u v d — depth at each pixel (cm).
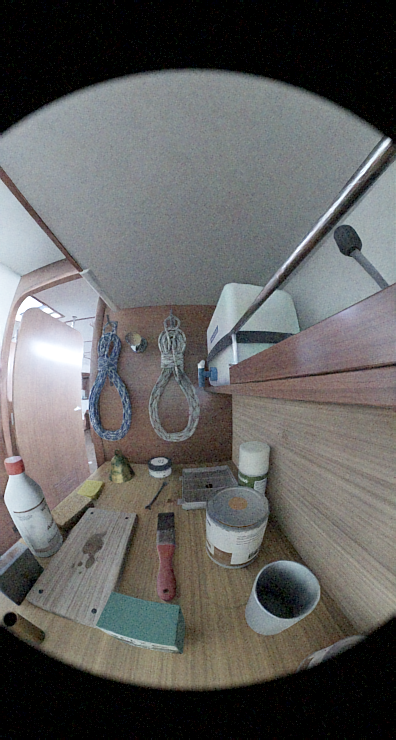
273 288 10.5
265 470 24.0
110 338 51.0
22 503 9.9
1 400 49.7
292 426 22.3
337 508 9.9
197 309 59.9
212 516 17.2
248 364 16.4
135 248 28.1
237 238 26.1
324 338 5.9
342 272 19.0
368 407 9.2
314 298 30.0
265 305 27.7
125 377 56.4
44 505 13.4
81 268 30.1
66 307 114.6
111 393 55.7
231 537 13.9
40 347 82.8
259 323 27.3
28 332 69.3
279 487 23.4
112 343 56.9
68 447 108.4
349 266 16.7
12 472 11.0
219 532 14.9
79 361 137.2
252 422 39.1
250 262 34.0
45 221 12.6
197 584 10.6
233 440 55.5
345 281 19.0
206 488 36.2
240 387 19.1
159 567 13.5
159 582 10.2
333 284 22.5
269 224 20.6
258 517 15.0
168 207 18.2
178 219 21.3
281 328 27.5
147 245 27.8
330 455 13.5
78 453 121.3
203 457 56.2
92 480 36.3
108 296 46.1
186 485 40.0
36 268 56.0
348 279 18.0
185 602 7.5
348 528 7.2
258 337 25.9
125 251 28.5
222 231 24.4
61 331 105.9
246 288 27.7
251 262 34.0
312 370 7.0
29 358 72.6
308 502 15.0
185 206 18.2
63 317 130.2
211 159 8.7
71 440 114.6
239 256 32.2
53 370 98.8
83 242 22.0
